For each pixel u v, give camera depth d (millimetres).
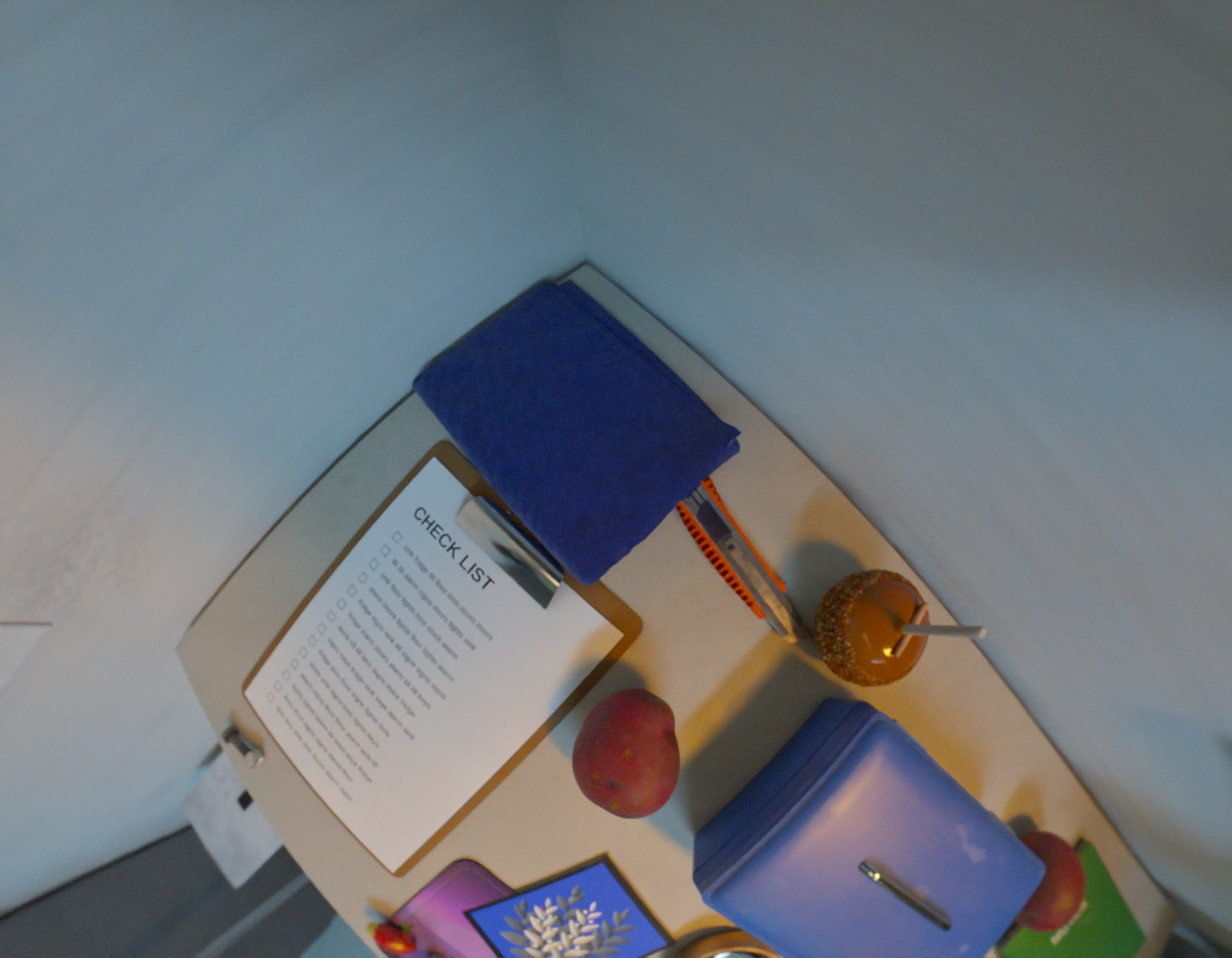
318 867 243
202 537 273
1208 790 136
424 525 320
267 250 179
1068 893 176
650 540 322
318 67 124
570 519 308
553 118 247
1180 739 147
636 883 253
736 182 205
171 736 385
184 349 175
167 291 145
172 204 120
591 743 234
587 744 236
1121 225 78
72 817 278
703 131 190
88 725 245
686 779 277
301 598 307
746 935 232
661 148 222
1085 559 169
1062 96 68
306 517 325
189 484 234
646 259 334
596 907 244
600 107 225
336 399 310
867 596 248
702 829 260
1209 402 81
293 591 308
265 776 263
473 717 283
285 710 277
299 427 297
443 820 260
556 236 358
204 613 299
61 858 292
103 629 219
